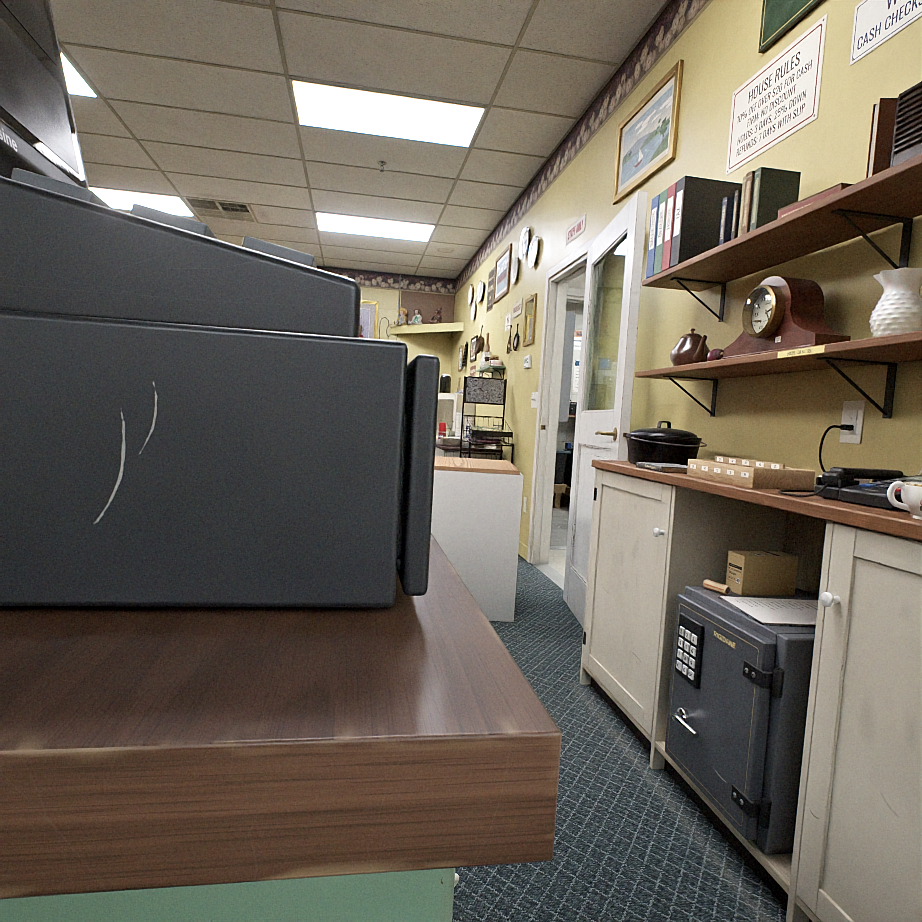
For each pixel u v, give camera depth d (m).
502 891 1.344
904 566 1.049
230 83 3.716
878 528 1.085
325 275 0.252
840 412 1.705
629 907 1.319
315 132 4.307
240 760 0.142
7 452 0.206
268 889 0.166
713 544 1.833
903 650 1.051
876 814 1.089
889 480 1.290
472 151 4.465
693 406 2.443
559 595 3.697
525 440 4.784
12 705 0.153
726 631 1.496
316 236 6.877
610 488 2.261
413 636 0.216
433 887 0.174
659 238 2.237
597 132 3.581
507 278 5.507
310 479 0.223
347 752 0.146
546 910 1.298
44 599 0.211
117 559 0.214
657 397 2.736
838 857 1.167
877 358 1.461
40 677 0.169
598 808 1.655
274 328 0.250
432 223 6.175
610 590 2.222
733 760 1.448
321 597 0.227
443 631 0.223
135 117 4.234
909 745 1.032
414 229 6.367
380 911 0.172
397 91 3.689
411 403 0.233
